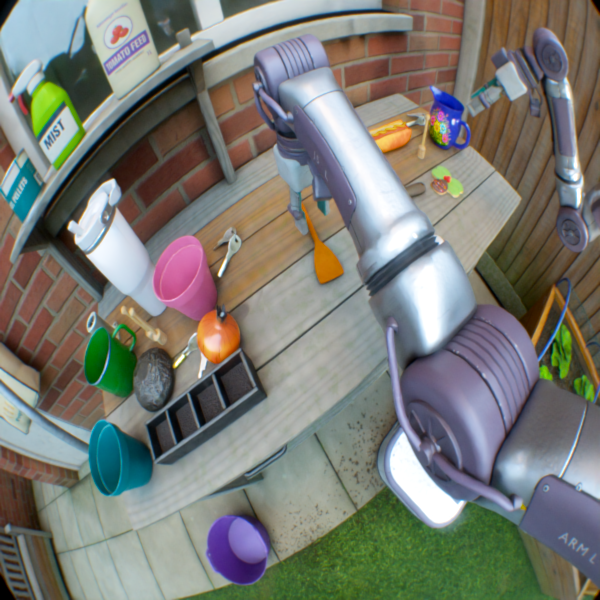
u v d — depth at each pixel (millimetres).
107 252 300
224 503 1018
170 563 862
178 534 945
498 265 1138
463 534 770
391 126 554
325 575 824
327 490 1003
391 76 673
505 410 97
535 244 820
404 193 160
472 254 424
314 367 387
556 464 53
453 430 111
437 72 739
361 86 655
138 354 440
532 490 62
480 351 118
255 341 418
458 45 659
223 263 479
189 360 420
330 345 398
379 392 1152
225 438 358
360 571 808
